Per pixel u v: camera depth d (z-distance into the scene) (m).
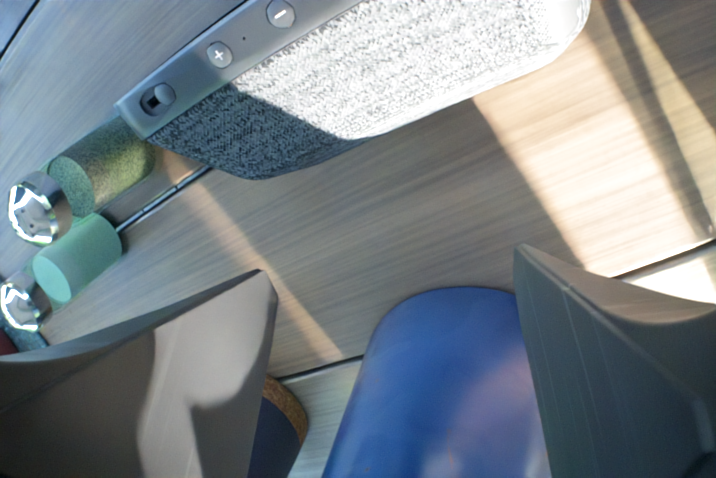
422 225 0.255
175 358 0.087
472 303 0.252
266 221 0.283
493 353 0.227
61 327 0.407
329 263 0.284
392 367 0.238
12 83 0.289
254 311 0.122
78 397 0.062
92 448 0.064
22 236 0.218
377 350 0.261
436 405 0.208
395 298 0.283
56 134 0.298
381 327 0.279
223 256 0.305
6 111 0.303
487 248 0.251
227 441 0.104
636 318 0.053
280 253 0.291
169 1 0.232
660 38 0.179
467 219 0.246
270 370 0.345
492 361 0.224
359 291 0.288
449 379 0.218
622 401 0.054
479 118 0.220
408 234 0.260
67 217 0.224
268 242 0.289
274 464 0.314
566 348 0.079
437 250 0.260
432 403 0.210
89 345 0.072
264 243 0.291
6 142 0.318
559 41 0.143
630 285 0.072
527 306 0.110
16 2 0.595
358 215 0.263
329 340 0.314
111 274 0.348
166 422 0.083
